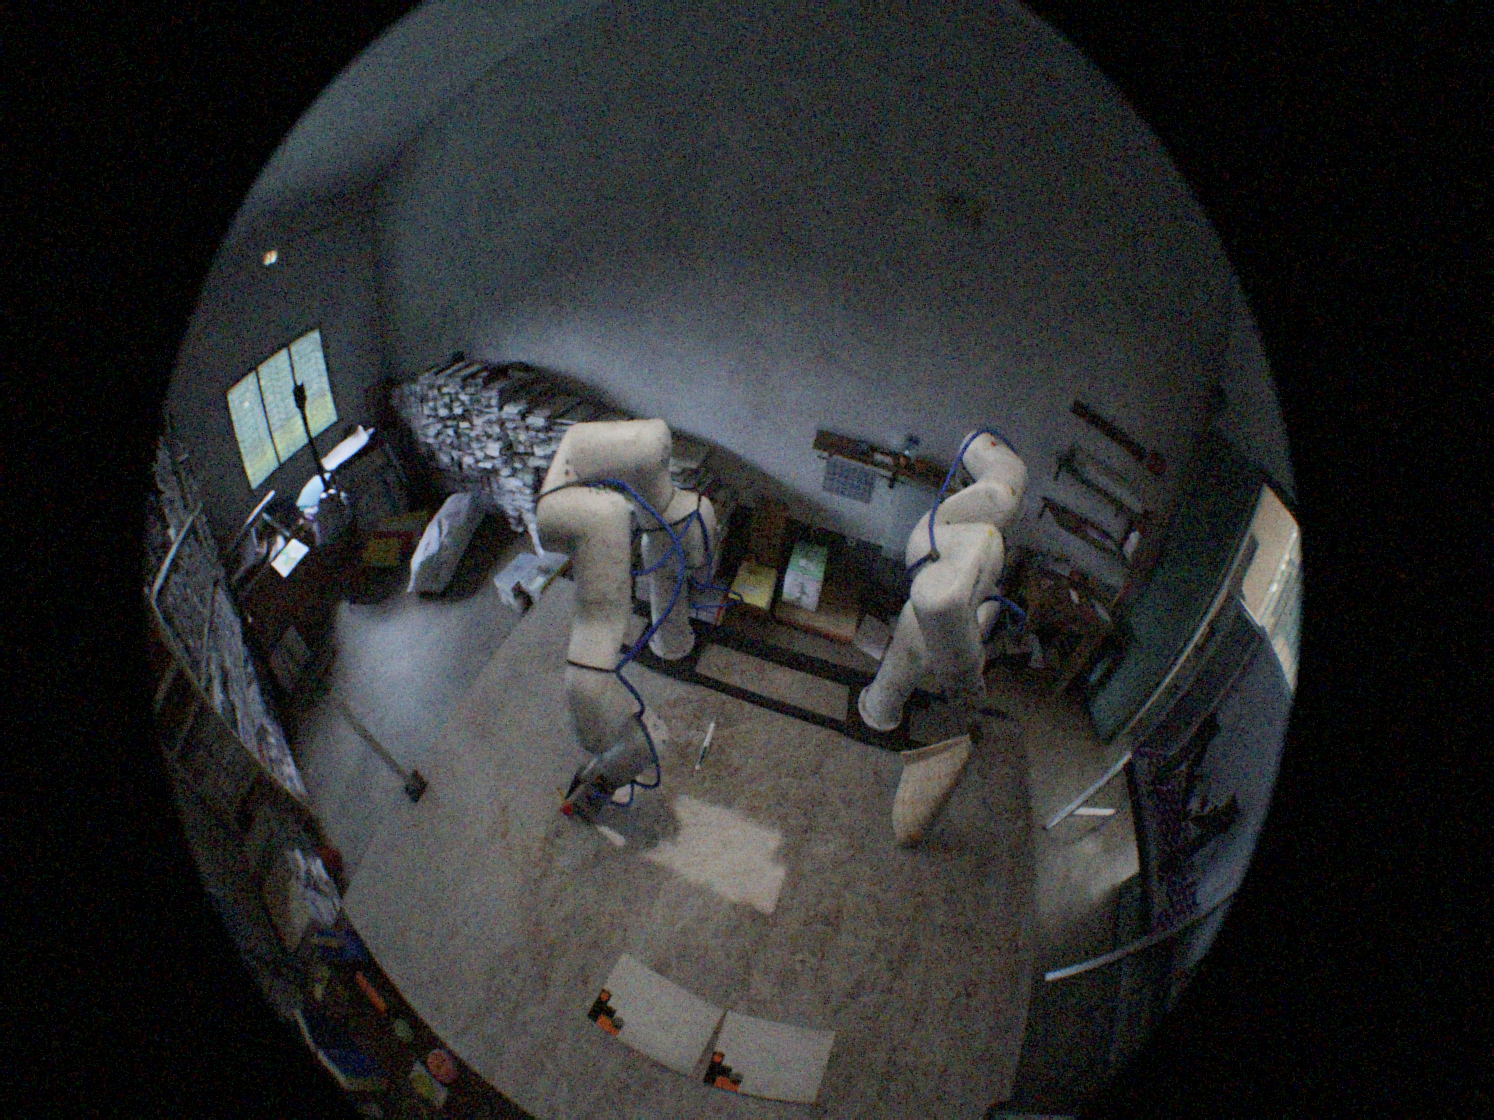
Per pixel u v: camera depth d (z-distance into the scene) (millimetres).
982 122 650
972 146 769
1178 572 976
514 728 788
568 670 479
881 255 1325
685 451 2196
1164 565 1110
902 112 813
